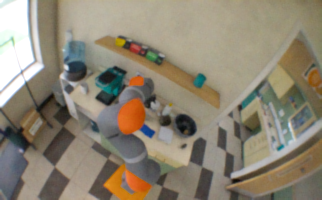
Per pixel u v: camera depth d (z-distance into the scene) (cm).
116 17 91.2
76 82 125.1
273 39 54.3
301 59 162.5
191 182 188.9
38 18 76.0
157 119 128.9
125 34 101.6
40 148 133.1
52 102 182.9
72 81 123.0
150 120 125.4
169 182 179.2
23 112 122.5
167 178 182.3
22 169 97.9
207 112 128.1
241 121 341.1
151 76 124.6
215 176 208.1
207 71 99.3
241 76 88.2
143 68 121.4
